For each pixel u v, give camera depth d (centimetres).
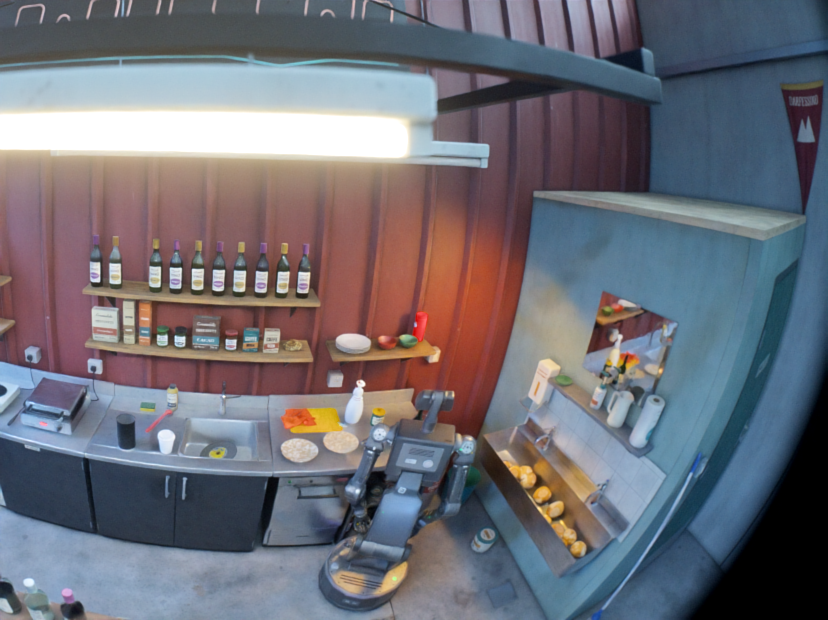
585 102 191.8
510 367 200.7
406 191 219.5
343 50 38.1
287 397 229.9
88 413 224.4
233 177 234.5
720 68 85.2
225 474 174.4
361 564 137.7
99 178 243.9
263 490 174.0
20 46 43.1
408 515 121.9
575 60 33.0
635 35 172.3
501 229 209.5
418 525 131.0
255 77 35.7
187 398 239.7
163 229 242.2
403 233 220.9
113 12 232.8
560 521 87.1
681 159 139.9
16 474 197.0
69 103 38.3
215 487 177.7
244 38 39.5
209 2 224.2
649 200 128.7
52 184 251.2
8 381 251.2
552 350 161.0
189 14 40.1
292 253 231.7
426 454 127.6
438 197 216.3
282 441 196.4
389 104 33.9
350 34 37.8
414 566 141.7
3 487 200.0
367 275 225.3
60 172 249.9
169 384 247.1
